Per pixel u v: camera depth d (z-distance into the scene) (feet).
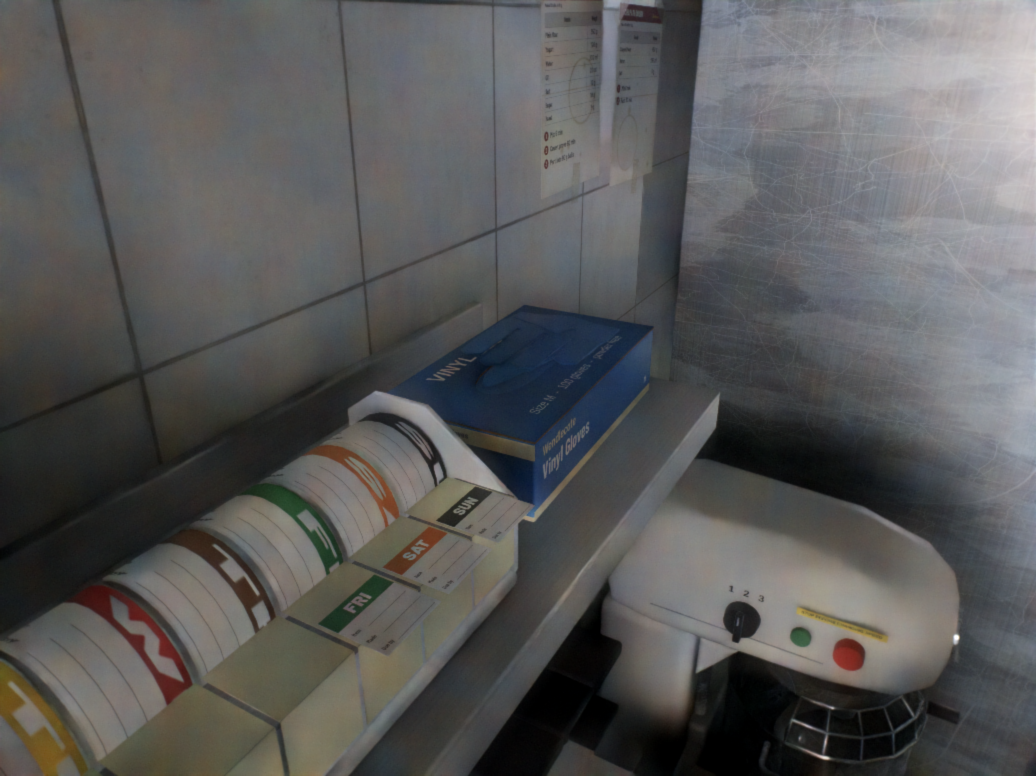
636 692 3.676
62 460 1.375
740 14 3.394
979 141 3.134
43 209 1.257
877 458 3.821
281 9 1.587
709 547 3.202
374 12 1.822
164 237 1.461
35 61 1.201
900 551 3.169
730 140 3.611
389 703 1.118
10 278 1.235
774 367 3.911
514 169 2.533
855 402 3.773
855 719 3.938
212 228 1.551
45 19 1.201
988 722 4.047
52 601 1.372
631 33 3.107
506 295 2.661
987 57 3.020
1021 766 4.046
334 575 1.127
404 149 2.023
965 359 3.459
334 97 1.767
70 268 1.316
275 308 1.743
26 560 1.314
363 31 1.804
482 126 2.318
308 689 0.933
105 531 1.436
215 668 0.964
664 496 1.869
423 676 1.173
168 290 1.492
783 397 3.946
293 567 1.078
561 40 2.622
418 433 1.351
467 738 1.157
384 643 1.000
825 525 3.255
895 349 3.590
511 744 1.618
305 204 1.757
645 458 1.831
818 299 3.679
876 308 3.565
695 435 2.015
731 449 4.201
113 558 1.463
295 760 0.929
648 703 3.663
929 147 3.227
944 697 4.118
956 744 4.186
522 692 1.316
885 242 3.444
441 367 1.846
